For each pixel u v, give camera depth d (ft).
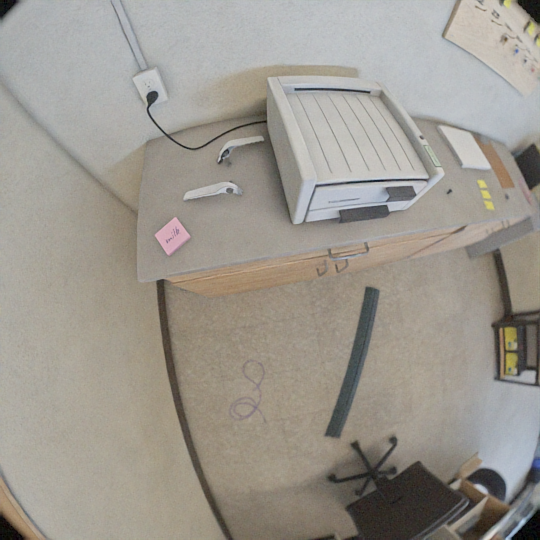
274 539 2.659
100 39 0.716
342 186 1.282
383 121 1.394
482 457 2.754
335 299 4.173
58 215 1.612
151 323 3.458
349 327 4.041
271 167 1.913
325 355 3.927
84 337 1.800
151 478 1.845
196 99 1.733
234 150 1.971
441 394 3.570
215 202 1.835
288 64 1.502
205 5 0.790
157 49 1.065
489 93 1.298
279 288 4.240
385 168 1.266
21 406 0.687
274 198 1.834
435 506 0.945
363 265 3.560
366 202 1.523
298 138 1.208
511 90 0.994
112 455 1.460
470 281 4.182
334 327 4.048
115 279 2.650
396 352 3.885
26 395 0.793
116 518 0.845
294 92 1.459
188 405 3.704
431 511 0.908
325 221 1.781
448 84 1.462
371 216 1.576
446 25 0.674
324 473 3.275
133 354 2.687
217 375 3.861
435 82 1.500
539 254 2.524
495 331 3.817
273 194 1.844
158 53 1.107
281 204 1.820
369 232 1.756
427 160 1.235
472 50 0.781
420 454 3.198
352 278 4.264
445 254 4.358
